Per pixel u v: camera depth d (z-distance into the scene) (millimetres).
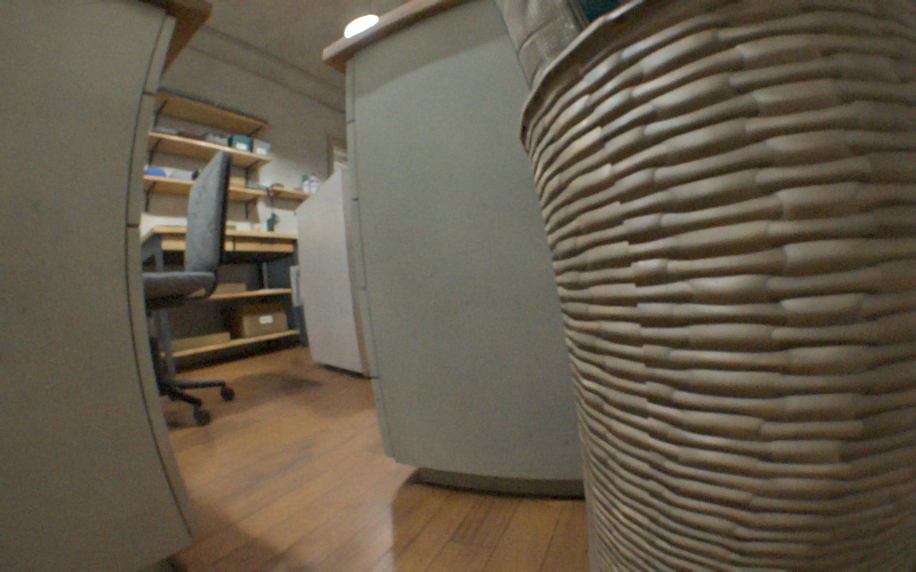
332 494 485
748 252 72
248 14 2039
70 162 179
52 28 106
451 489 490
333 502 461
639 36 79
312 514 425
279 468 573
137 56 224
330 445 689
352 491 496
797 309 64
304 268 1675
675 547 97
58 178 168
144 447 242
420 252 466
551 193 148
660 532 105
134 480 220
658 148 87
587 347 143
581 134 113
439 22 429
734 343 79
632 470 119
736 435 79
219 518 383
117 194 236
